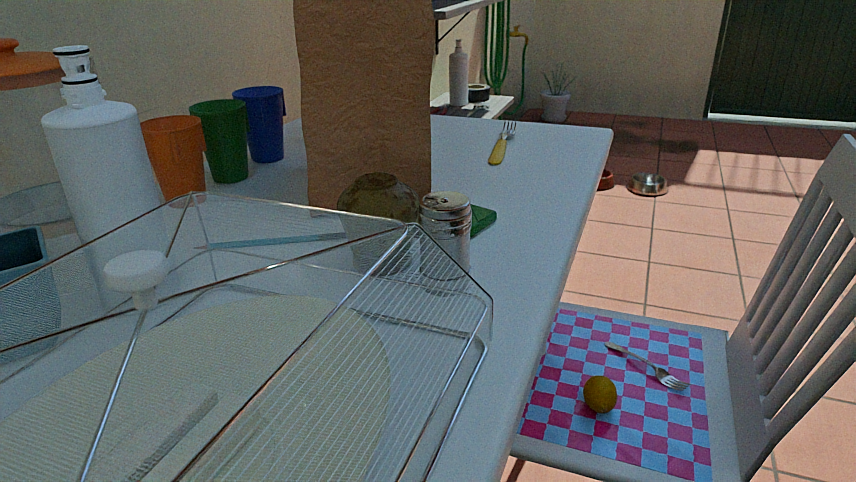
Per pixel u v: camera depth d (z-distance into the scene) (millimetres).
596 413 849
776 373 753
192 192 471
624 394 883
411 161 714
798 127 3590
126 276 295
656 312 1831
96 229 506
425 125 696
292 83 1412
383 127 705
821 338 664
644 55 3735
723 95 3750
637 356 944
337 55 656
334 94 675
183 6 1060
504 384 451
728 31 3574
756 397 784
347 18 644
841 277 669
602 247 2230
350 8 643
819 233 772
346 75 670
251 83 1269
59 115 473
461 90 2191
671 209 2532
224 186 845
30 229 518
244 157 852
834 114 3575
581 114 3971
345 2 638
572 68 3930
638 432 814
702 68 3648
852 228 685
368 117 702
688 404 861
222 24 1160
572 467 768
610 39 3767
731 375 908
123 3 942
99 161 482
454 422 410
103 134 476
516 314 536
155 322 522
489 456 389
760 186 2746
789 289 804
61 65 469
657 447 789
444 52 2368
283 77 1374
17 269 449
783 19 3454
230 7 1174
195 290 333
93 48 904
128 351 282
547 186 818
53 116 474
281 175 881
